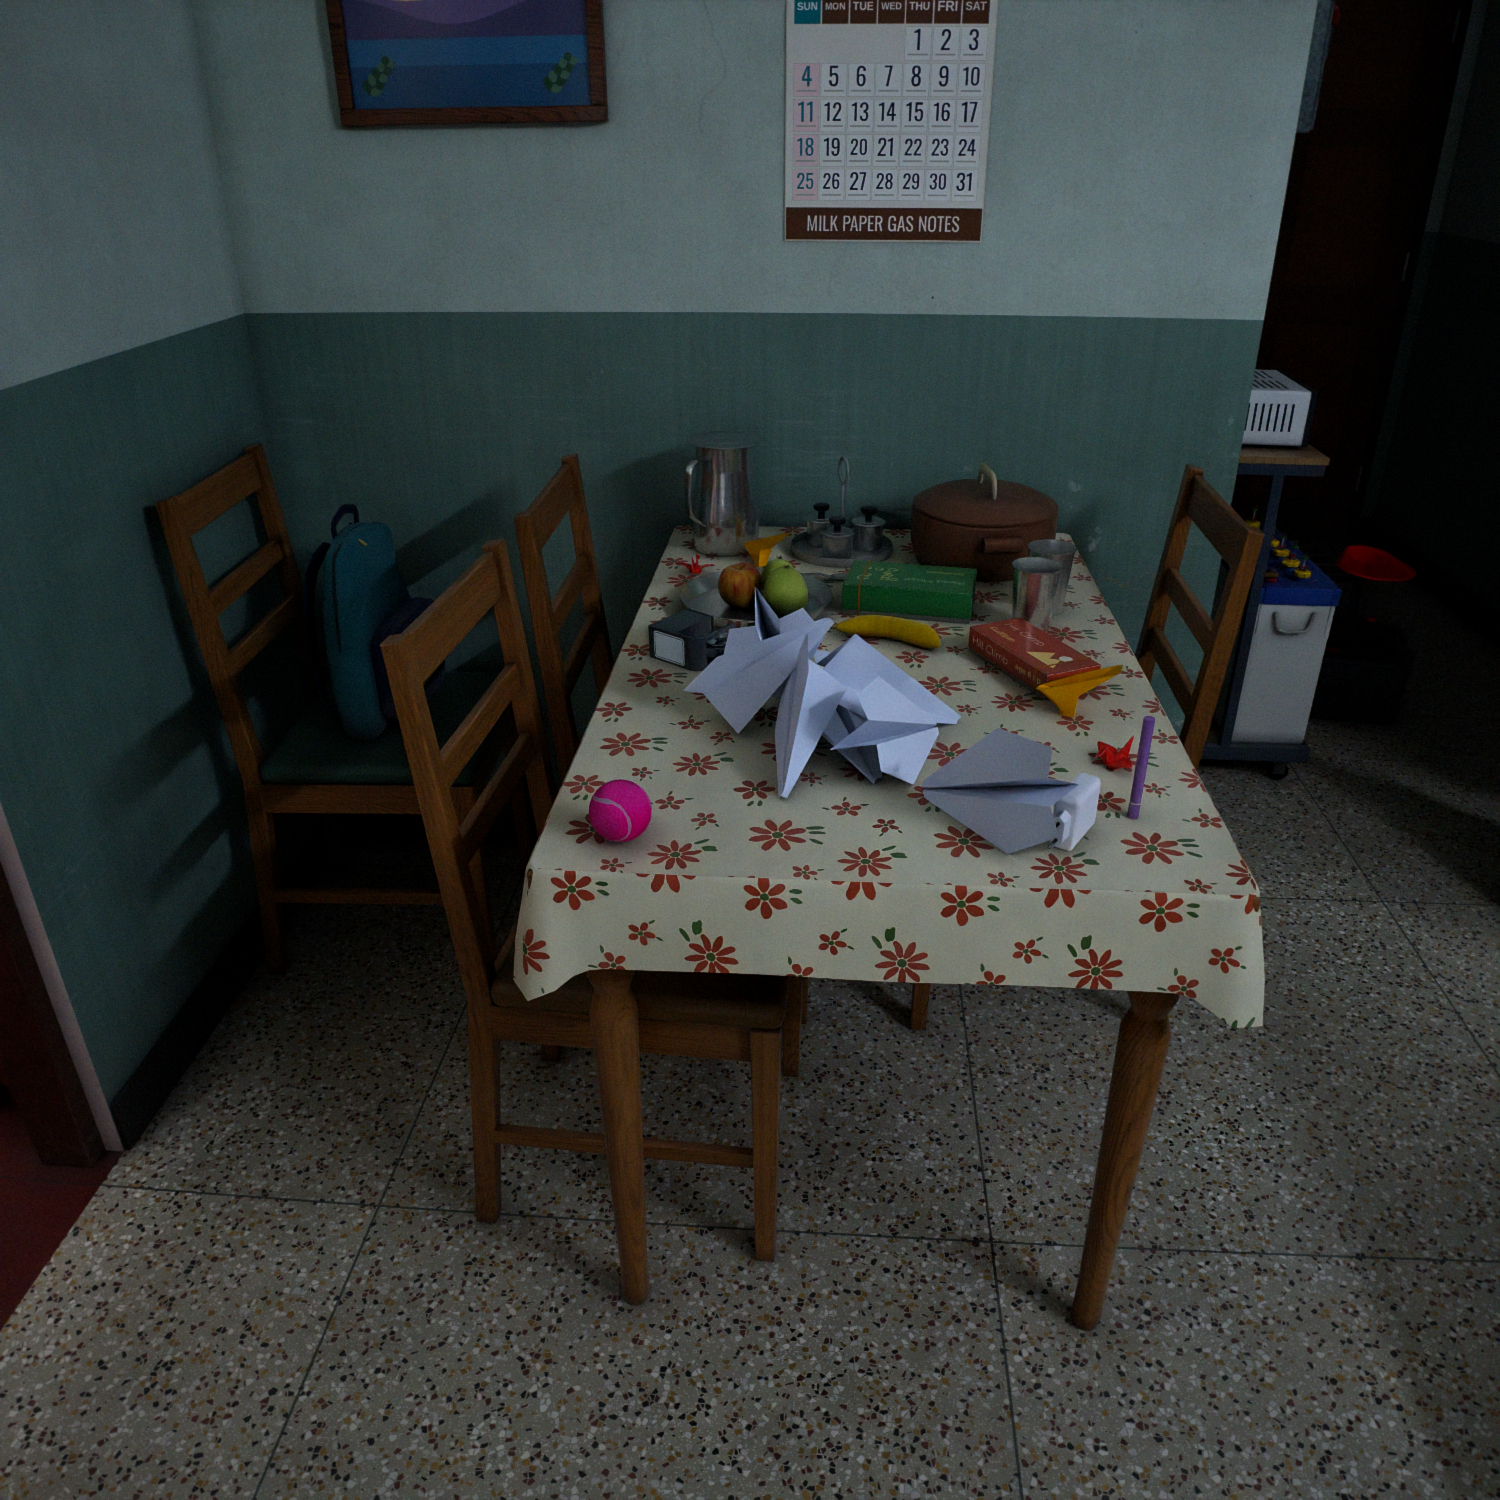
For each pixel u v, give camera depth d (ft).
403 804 6.816
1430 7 12.479
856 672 4.860
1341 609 13.061
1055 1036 6.912
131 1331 5.176
